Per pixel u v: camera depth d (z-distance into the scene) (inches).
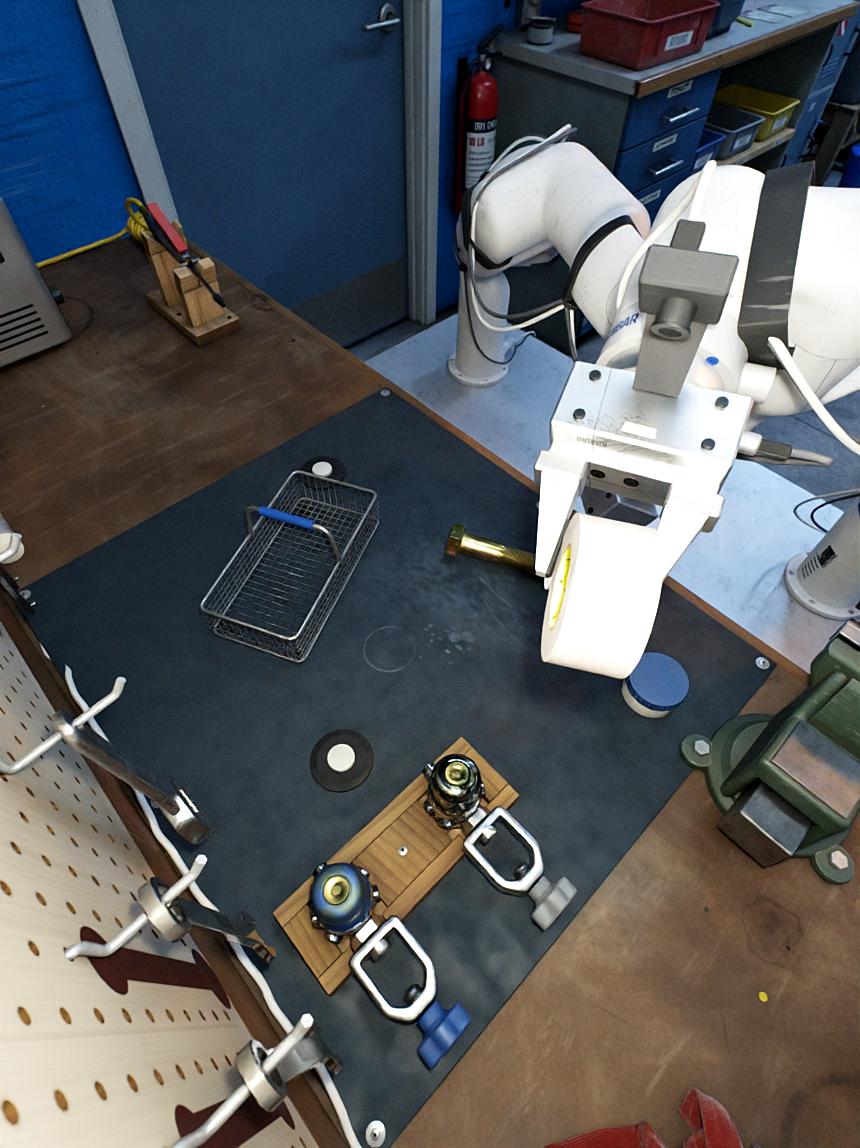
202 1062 10.85
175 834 21.13
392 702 24.15
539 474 12.67
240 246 75.69
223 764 22.61
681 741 23.11
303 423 34.24
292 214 77.94
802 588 36.56
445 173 87.23
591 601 9.77
